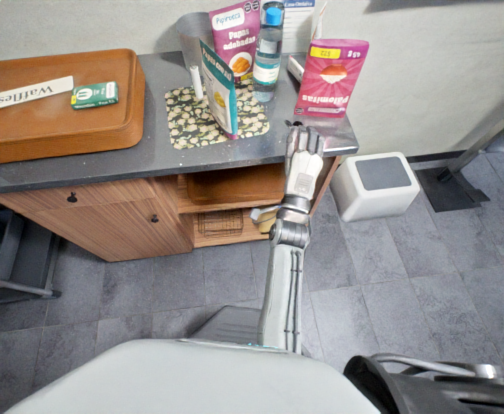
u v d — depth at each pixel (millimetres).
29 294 1174
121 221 950
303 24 793
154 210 907
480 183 1627
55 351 1248
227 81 547
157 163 665
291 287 497
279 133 703
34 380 1197
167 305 1334
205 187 1032
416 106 1263
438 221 1517
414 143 1531
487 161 1699
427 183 1619
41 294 1150
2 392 1178
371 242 1467
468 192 1426
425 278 1374
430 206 1561
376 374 164
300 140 554
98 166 664
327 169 879
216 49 685
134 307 1332
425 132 1452
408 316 1294
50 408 109
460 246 1449
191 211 1038
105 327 1292
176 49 881
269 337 464
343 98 654
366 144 1482
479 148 1349
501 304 1312
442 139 1531
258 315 1073
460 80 1154
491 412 137
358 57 562
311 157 547
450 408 139
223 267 1416
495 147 1749
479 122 1433
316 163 551
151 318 1308
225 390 121
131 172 655
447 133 1485
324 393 122
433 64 1062
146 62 845
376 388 160
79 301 1349
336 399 120
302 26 797
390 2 834
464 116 1373
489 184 1622
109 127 611
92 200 801
